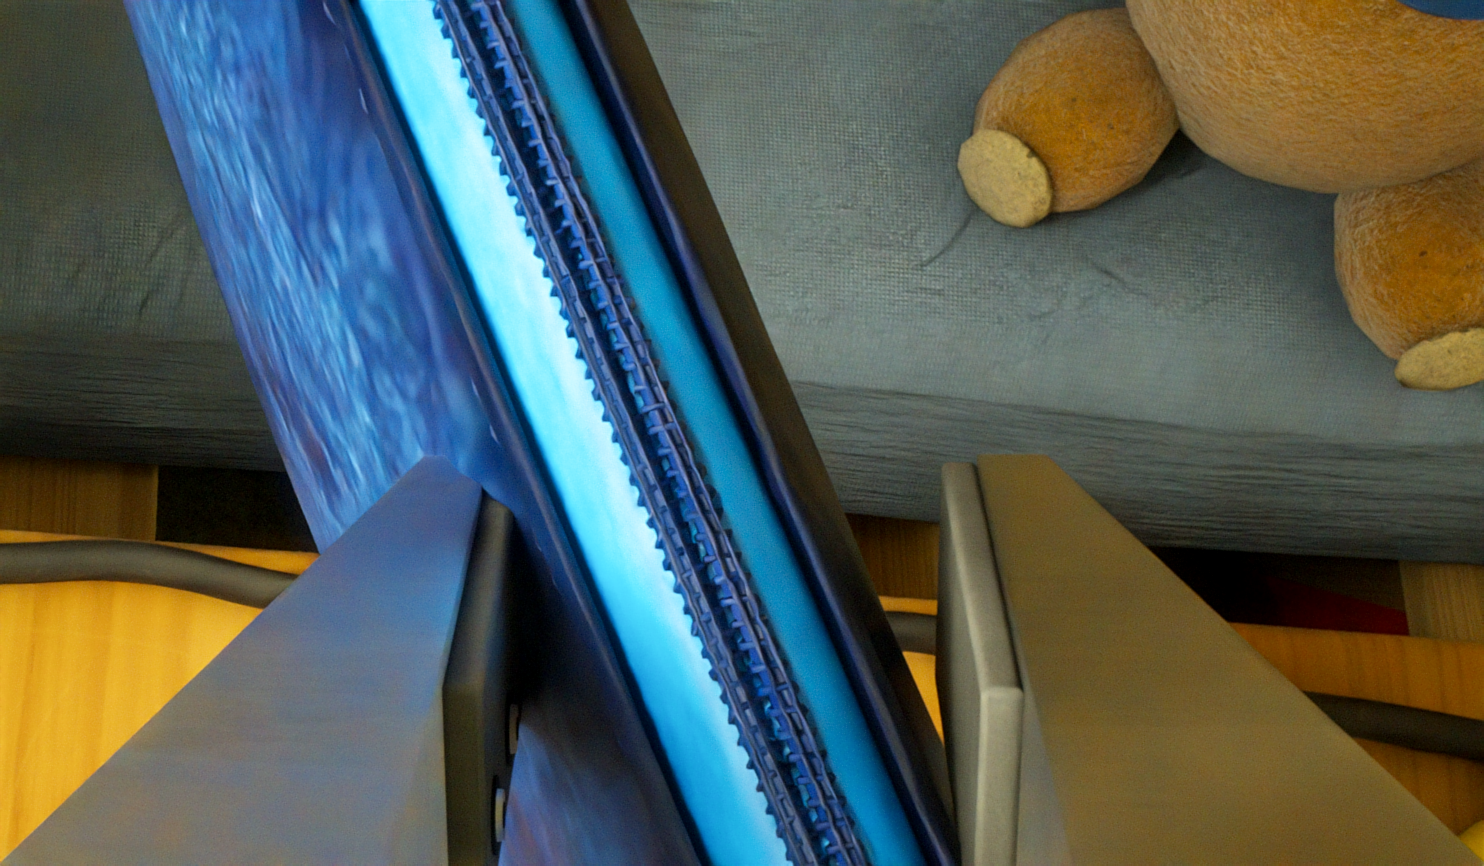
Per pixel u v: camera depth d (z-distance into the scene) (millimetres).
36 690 443
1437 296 828
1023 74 842
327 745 141
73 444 910
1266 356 870
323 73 183
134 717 443
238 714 145
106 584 452
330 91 183
